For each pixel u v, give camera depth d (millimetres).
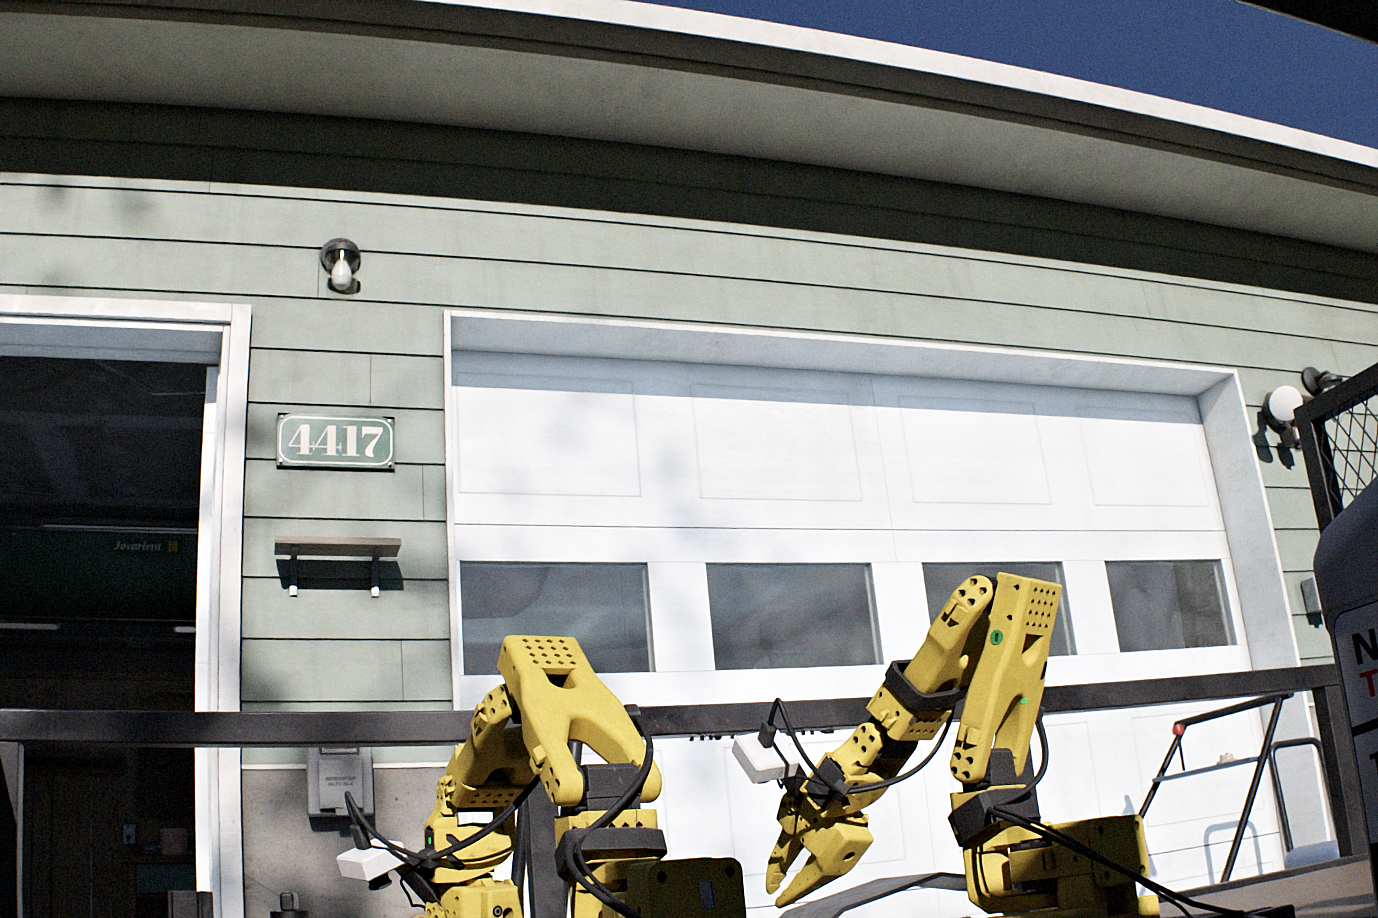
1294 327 4466
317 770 2774
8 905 1129
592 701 739
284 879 2728
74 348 3095
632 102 3545
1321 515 1865
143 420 5509
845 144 3845
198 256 3180
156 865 6157
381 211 3402
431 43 3168
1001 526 3942
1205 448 4356
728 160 3847
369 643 2993
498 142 3599
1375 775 433
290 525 3026
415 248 3391
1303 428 1913
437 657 3035
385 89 3362
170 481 6299
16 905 1132
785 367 3868
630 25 3244
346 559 3040
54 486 6209
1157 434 4299
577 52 3302
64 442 5660
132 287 3085
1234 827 3848
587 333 3517
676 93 3522
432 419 3244
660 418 3679
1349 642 451
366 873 810
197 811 2899
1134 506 4152
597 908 663
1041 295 4075
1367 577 445
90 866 6433
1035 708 841
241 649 2883
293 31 3049
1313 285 4597
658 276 3619
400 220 3410
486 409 3511
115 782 6756
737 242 3750
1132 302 4210
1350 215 4484
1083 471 4129
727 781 3361
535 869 1324
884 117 3718
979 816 793
